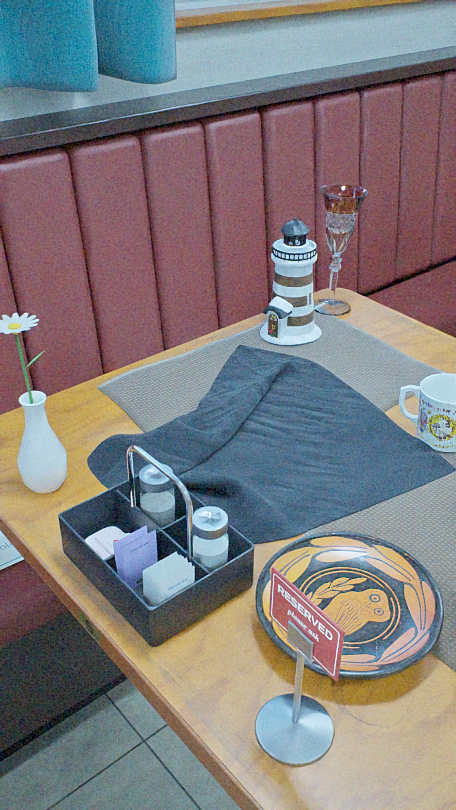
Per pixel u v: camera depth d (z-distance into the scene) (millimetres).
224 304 1757
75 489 930
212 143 1587
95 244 1486
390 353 1201
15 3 1228
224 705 689
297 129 1717
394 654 709
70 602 799
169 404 1079
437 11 1992
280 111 1673
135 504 830
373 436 1025
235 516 890
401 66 1839
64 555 839
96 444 1004
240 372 1151
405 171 2011
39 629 1272
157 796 1387
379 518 890
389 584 783
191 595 738
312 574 795
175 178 1552
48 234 1413
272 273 1829
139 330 1621
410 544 857
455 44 2095
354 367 1170
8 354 1443
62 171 1390
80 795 1387
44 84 1284
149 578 724
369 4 1780
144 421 1043
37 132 1317
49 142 1339
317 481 946
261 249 1769
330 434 1022
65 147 1418
